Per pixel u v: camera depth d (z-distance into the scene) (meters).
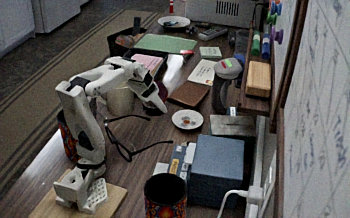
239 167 0.603
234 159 0.621
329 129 0.189
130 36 2.065
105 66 0.609
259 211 0.495
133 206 0.642
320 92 0.228
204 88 0.985
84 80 0.534
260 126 0.745
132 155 0.716
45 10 3.088
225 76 0.812
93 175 0.647
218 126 0.719
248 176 0.714
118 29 3.391
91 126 0.550
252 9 1.389
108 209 0.613
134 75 0.668
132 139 0.813
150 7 4.043
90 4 4.169
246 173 0.722
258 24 1.421
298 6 0.376
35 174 0.700
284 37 0.535
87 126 0.546
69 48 2.998
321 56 0.240
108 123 0.863
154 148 0.787
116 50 1.951
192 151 0.644
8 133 1.951
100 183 0.647
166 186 0.589
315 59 0.262
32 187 0.668
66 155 0.757
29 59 2.823
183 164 0.654
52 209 0.604
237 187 0.593
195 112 0.880
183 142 0.808
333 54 0.204
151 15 3.770
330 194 0.160
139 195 0.666
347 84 0.166
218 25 1.481
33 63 2.756
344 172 0.146
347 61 0.171
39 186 0.672
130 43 1.989
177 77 1.070
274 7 0.660
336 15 0.205
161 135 0.828
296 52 0.364
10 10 2.753
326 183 0.172
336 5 0.207
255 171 0.627
